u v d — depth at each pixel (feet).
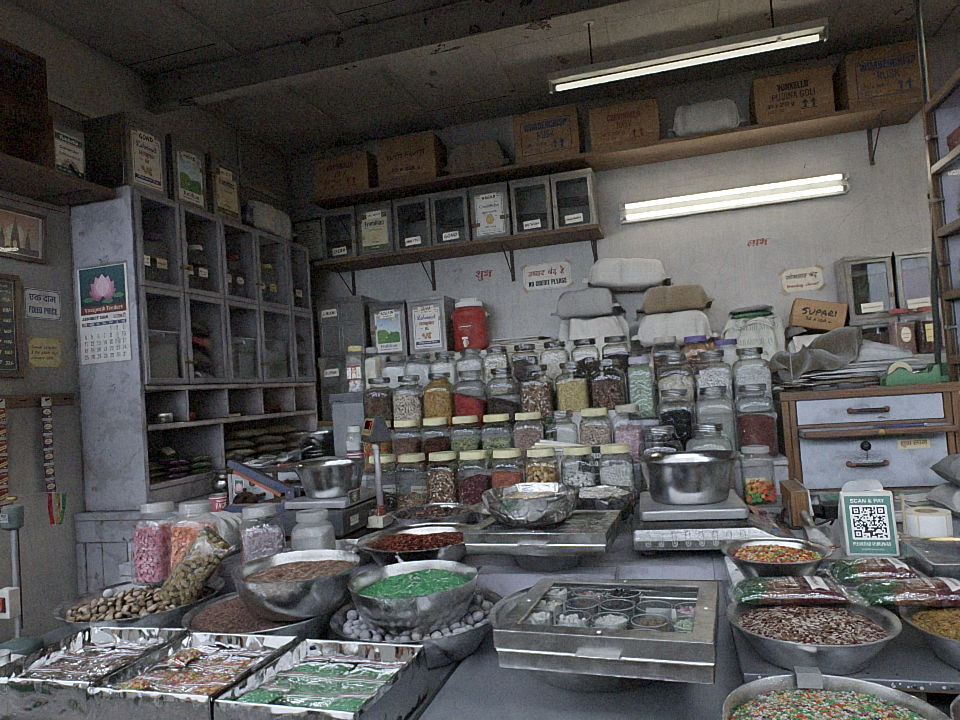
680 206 12.981
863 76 11.401
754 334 11.792
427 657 3.964
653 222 13.249
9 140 8.842
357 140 14.782
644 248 13.289
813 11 10.821
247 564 4.786
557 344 8.528
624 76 10.426
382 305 13.764
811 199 12.471
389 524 6.966
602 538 4.390
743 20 10.943
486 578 4.850
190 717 3.280
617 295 13.419
